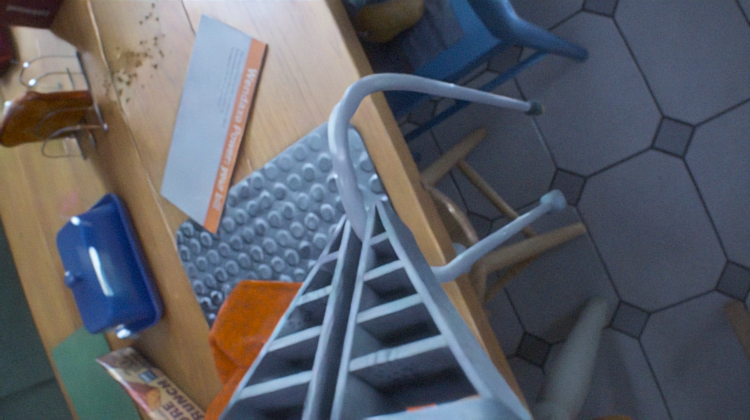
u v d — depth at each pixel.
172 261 0.603
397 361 0.109
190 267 0.582
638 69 0.993
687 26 0.933
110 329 0.609
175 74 0.552
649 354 1.063
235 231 0.538
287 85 0.480
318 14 0.451
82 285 0.598
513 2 1.087
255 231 0.524
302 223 0.492
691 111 0.956
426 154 1.240
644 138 1.006
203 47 0.523
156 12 0.554
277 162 0.495
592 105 1.044
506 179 1.154
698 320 1.005
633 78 0.998
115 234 0.611
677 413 1.049
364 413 0.114
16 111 0.536
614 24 0.999
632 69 0.996
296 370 0.144
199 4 0.519
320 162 0.471
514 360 1.214
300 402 0.130
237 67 0.503
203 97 0.532
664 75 0.970
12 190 0.805
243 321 0.522
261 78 0.494
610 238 1.067
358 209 0.148
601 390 1.124
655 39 0.966
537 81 1.089
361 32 0.711
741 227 0.941
